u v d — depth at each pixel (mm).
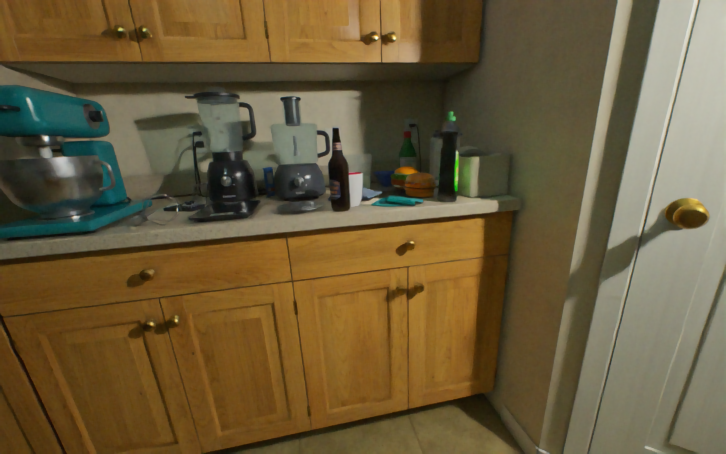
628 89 675
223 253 868
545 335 956
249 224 825
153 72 1049
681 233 694
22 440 914
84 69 973
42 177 721
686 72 622
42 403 901
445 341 1130
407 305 1058
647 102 653
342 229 920
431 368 1158
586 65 730
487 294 1110
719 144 625
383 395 1150
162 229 793
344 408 1127
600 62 697
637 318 784
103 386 911
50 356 855
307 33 993
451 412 1287
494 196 1027
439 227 985
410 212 911
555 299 901
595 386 871
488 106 1121
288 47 988
